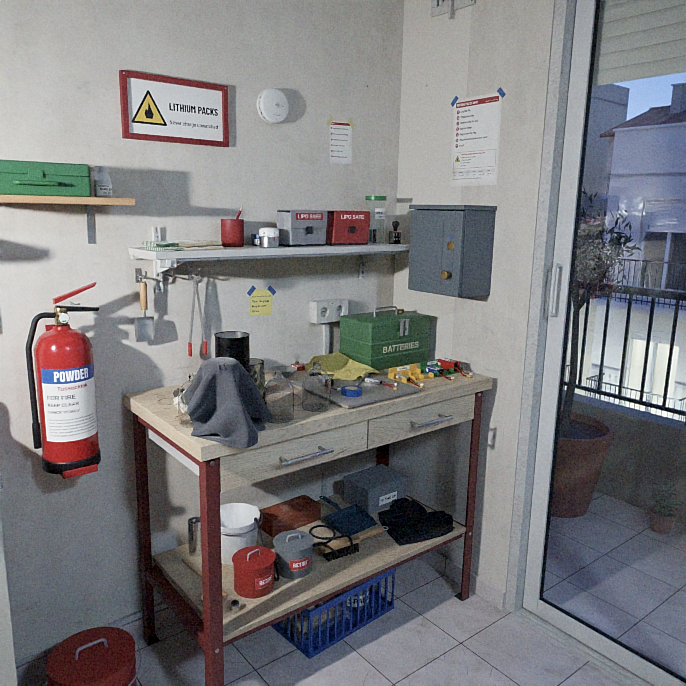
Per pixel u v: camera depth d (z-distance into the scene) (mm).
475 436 2177
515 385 2110
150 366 1942
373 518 2274
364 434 1838
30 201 1474
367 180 2350
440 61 2208
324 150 2206
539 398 2094
